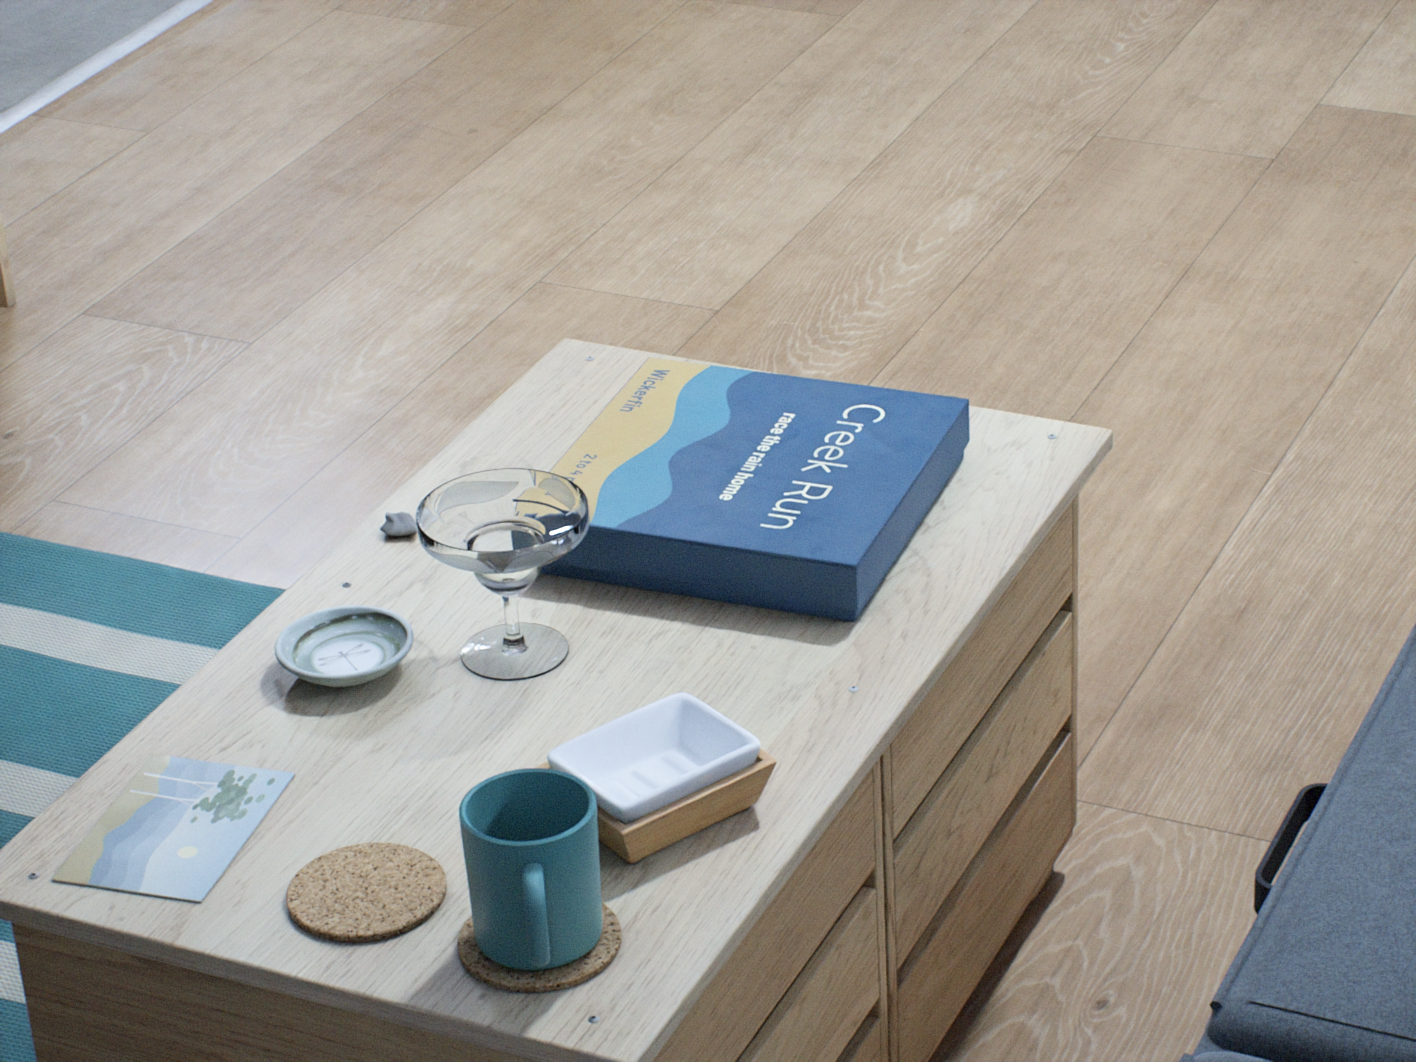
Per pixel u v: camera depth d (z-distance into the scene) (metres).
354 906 2.071
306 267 3.885
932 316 3.694
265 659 2.345
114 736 3.010
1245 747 2.916
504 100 4.307
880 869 2.328
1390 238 3.815
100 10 4.670
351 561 2.461
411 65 4.430
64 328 3.772
